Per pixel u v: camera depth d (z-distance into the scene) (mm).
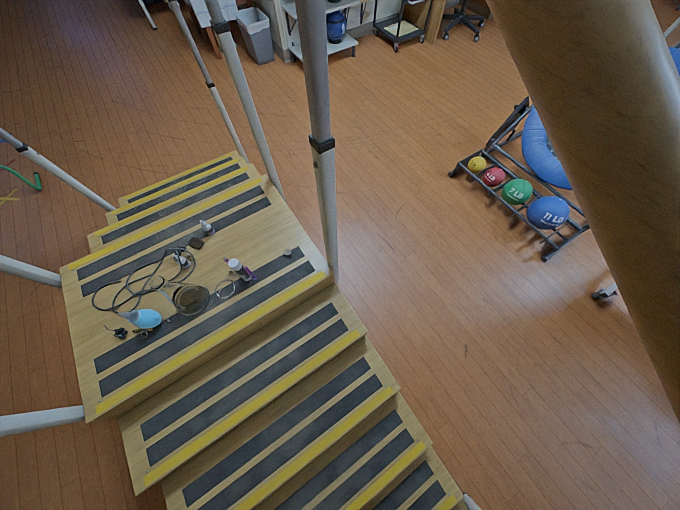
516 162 1692
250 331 822
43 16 2861
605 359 1293
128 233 1080
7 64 2432
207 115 2119
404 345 1316
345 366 900
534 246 1584
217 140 1987
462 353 1301
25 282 1454
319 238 1598
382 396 859
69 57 2494
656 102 94
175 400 763
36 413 569
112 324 763
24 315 1371
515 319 1380
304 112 2146
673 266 106
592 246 1587
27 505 1030
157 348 733
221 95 2241
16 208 1684
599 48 95
